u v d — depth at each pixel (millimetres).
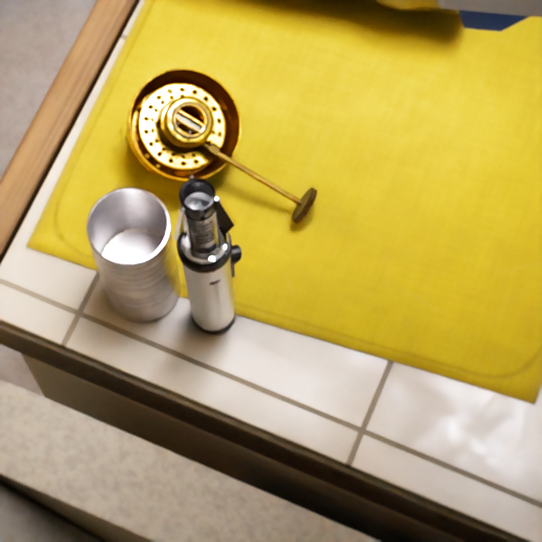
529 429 733
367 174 787
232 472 856
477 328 752
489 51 812
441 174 785
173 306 761
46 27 1854
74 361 770
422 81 807
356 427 736
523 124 795
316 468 755
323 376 747
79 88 812
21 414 745
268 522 720
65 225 782
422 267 766
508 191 780
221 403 743
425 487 724
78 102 810
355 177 786
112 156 796
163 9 829
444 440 732
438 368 745
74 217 783
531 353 746
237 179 788
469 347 749
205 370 750
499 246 769
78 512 740
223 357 752
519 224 773
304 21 823
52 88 813
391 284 763
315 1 828
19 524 759
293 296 762
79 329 761
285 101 805
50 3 1867
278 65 813
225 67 814
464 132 794
